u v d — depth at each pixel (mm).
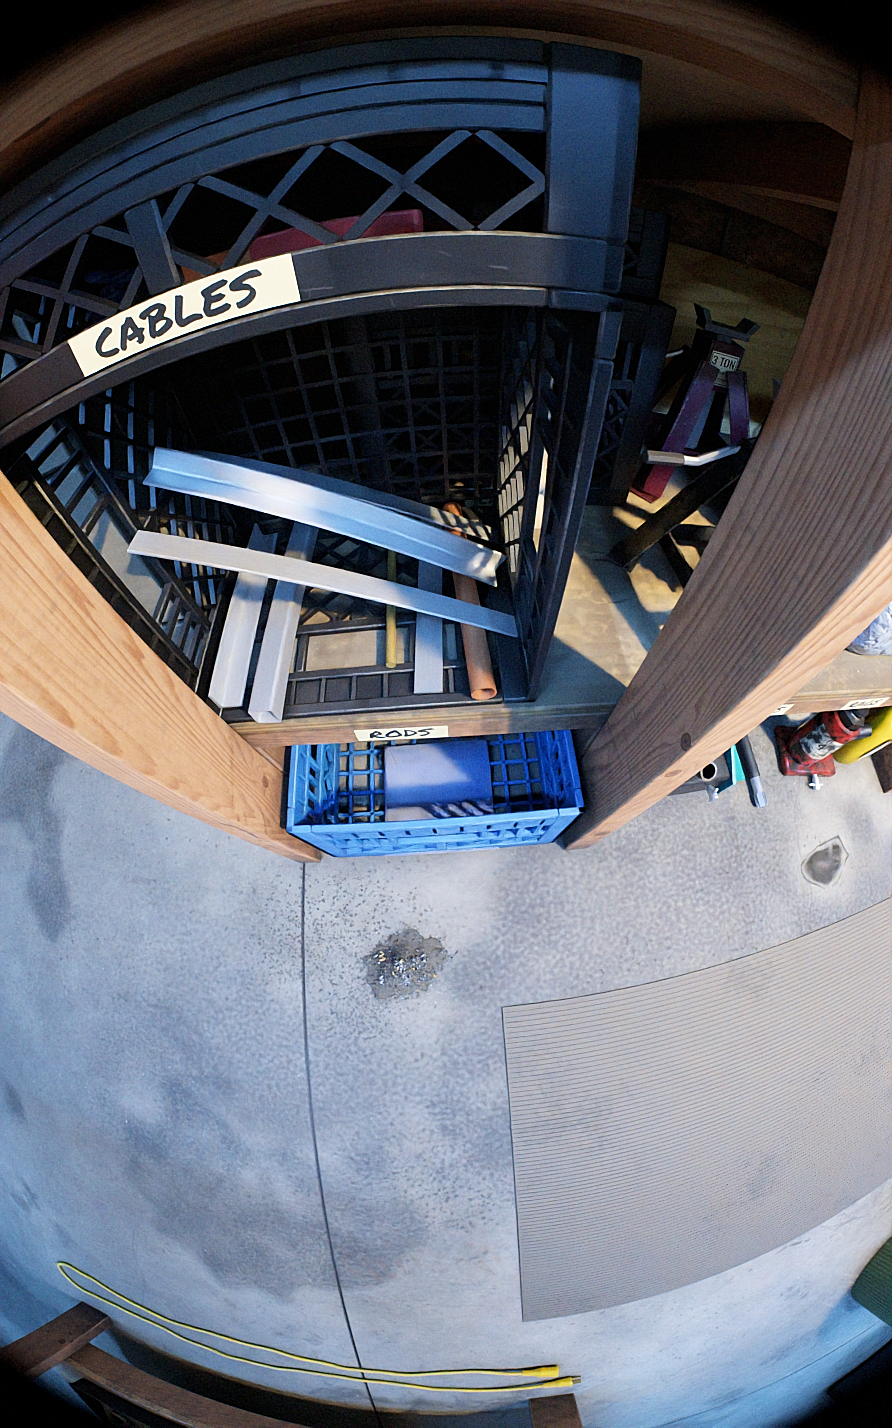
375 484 464
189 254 79
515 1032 517
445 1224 370
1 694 150
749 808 641
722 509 533
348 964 569
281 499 348
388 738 446
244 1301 241
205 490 310
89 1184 326
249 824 418
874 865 569
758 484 158
